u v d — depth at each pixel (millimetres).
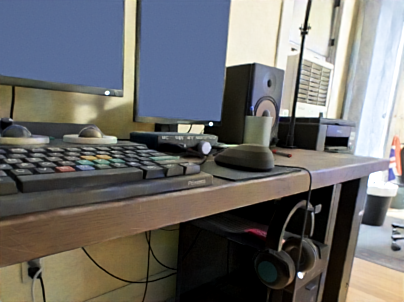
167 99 858
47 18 614
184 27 843
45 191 243
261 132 910
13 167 276
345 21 2101
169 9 804
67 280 1064
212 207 369
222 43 934
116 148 401
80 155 338
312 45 1953
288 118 1148
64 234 245
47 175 251
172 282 1414
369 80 2531
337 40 2104
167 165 342
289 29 1656
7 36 574
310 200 1107
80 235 255
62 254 1032
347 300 1502
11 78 593
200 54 894
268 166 474
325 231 1080
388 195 2566
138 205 291
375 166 802
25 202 225
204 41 893
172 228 1370
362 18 2285
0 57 573
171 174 335
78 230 253
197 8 855
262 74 984
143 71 797
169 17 809
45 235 235
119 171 291
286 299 827
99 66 708
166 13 802
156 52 808
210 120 970
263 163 471
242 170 485
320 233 1094
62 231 244
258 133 912
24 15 586
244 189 408
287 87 1826
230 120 1053
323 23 1994
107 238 274
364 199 1317
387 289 1628
